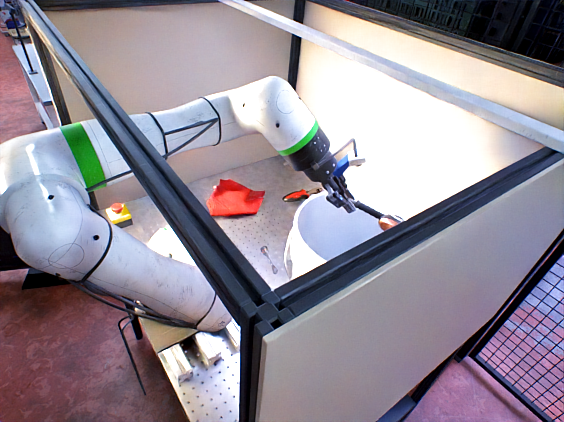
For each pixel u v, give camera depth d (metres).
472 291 0.634
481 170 1.041
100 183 0.638
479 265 0.535
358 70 1.286
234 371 0.967
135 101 1.250
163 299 0.664
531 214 0.548
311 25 1.400
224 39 1.311
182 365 0.935
